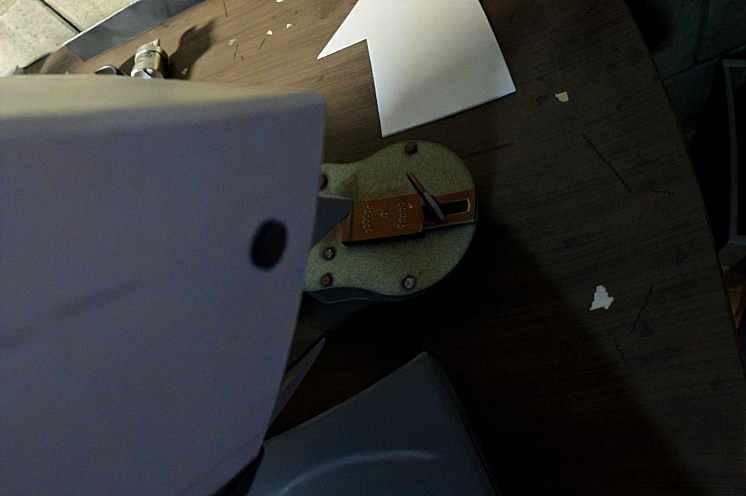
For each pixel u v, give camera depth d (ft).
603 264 0.216
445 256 0.363
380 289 0.405
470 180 0.386
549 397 0.189
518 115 0.413
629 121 0.252
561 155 0.331
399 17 0.688
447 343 0.338
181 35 1.325
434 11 0.625
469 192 0.375
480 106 0.474
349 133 0.653
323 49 0.815
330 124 0.697
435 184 0.424
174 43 1.329
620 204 0.227
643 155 0.219
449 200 0.391
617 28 0.305
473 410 0.256
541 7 0.440
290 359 0.317
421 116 0.551
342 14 0.824
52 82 0.210
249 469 0.182
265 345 0.165
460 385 0.290
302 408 0.425
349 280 0.444
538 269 0.291
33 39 2.262
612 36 0.310
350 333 0.449
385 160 0.503
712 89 0.571
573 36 0.373
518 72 0.440
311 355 0.325
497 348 0.281
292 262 0.171
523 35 0.455
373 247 0.446
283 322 0.173
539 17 0.438
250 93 0.168
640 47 0.261
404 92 0.600
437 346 0.346
